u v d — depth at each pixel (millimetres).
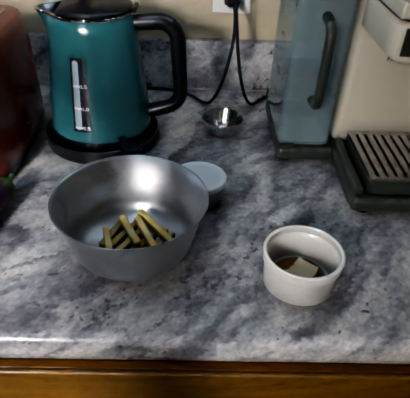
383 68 700
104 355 512
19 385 552
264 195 707
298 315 533
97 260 511
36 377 543
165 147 804
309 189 723
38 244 608
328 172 761
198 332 509
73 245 513
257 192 712
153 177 629
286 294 535
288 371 552
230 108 925
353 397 572
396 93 724
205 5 908
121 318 521
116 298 543
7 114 681
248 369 551
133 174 630
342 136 769
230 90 989
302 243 588
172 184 622
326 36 620
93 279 564
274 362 564
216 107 926
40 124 825
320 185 732
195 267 585
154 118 837
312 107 688
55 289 550
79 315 522
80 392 562
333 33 616
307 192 716
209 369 550
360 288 568
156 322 518
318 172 760
